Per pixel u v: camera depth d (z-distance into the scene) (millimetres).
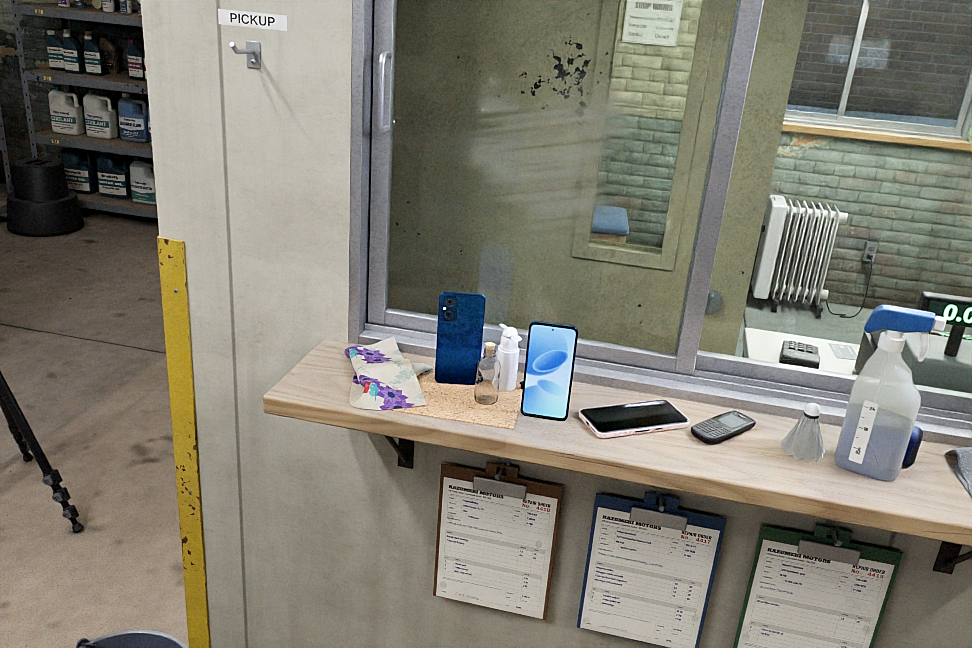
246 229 1527
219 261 1564
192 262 1578
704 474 1241
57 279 4498
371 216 1504
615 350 1492
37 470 2916
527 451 1284
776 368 1470
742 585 1564
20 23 5583
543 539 1598
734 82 1290
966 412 1424
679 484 1246
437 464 1619
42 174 5028
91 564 2505
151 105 1481
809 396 1435
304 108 1420
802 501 1212
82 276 4562
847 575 1482
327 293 1538
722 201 1358
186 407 1697
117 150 5240
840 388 1458
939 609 1491
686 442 1322
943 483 1268
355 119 1407
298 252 1521
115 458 3015
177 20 1414
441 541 1654
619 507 1536
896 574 1486
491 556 1640
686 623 1594
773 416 1423
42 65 5659
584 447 1285
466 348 1412
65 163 5492
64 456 3004
